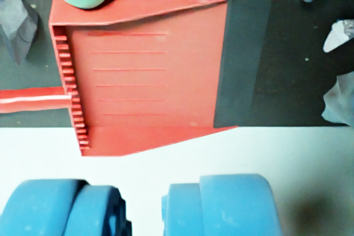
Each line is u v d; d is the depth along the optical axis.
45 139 0.739
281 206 0.692
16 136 0.740
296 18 0.583
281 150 0.744
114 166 0.718
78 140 0.667
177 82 0.655
